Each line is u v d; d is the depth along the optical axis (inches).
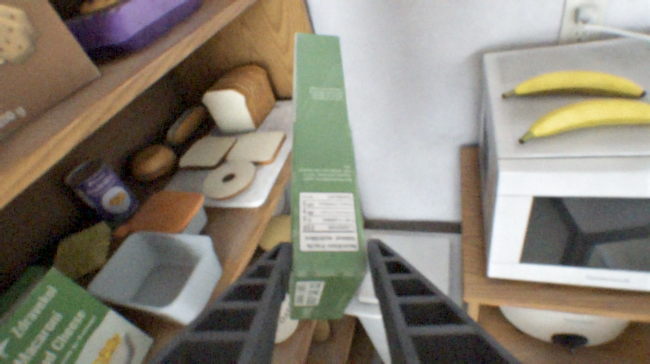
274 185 25.22
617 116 16.85
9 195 9.72
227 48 33.02
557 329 28.99
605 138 16.98
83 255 23.14
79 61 14.29
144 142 33.96
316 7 29.88
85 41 16.63
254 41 31.74
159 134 35.70
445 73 30.98
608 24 25.03
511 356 2.99
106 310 15.48
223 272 20.25
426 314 3.98
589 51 23.18
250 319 4.01
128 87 13.37
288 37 30.57
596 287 21.76
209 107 30.18
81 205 28.14
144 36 16.89
